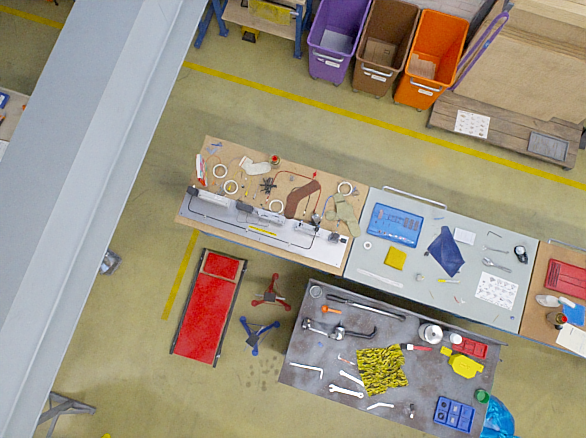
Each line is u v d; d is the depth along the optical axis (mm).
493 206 3647
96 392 3375
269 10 3215
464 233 2695
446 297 2646
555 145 3647
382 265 2680
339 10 3602
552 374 3406
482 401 2501
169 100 3810
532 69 3207
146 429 3327
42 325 955
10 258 739
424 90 3357
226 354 3428
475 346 2555
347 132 3761
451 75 3230
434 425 2496
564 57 3016
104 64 803
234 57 3885
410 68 3692
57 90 794
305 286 3520
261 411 3353
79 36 814
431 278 2666
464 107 3709
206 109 3796
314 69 3607
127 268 3547
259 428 3331
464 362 2486
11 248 742
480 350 2568
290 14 3266
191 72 3858
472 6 3160
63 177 765
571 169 3706
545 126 3680
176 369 3407
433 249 2695
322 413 3351
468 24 3265
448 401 2517
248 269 3548
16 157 771
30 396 944
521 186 3678
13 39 3914
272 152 3727
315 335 2585
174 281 3529
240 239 2707
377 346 2574
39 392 946
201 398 3369
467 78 3509
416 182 3682
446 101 3718
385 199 2755
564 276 2666
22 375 938
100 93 793
